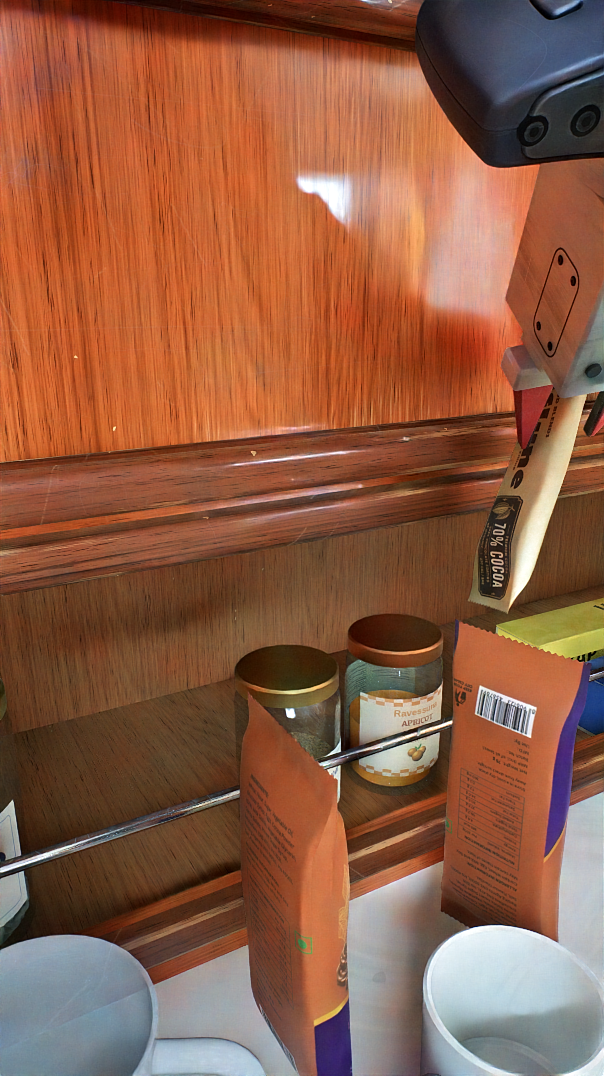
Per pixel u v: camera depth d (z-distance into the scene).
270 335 0.379
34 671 0.655
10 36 0.294
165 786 0.589
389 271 0.402
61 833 0.538
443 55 0.220
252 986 0.379
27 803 0.570
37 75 0.302
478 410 0.456
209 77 0.333
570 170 0.271
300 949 0.312
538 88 0.200
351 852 0.468
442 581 0.854
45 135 0.309
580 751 0.568
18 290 0.320
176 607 0.704
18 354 0.326
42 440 0.340
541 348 0.318
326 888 0.302
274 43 0.342
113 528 0.342
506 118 0.205
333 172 0.372
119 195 0.328
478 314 0.437
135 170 0.329
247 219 0.358
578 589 0.969
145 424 0.361
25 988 0.380
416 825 0.491
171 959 0.418
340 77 0.361
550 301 0.303
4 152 0.304
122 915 0.425
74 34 0.304
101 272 0.333
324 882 0.301
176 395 0.364
